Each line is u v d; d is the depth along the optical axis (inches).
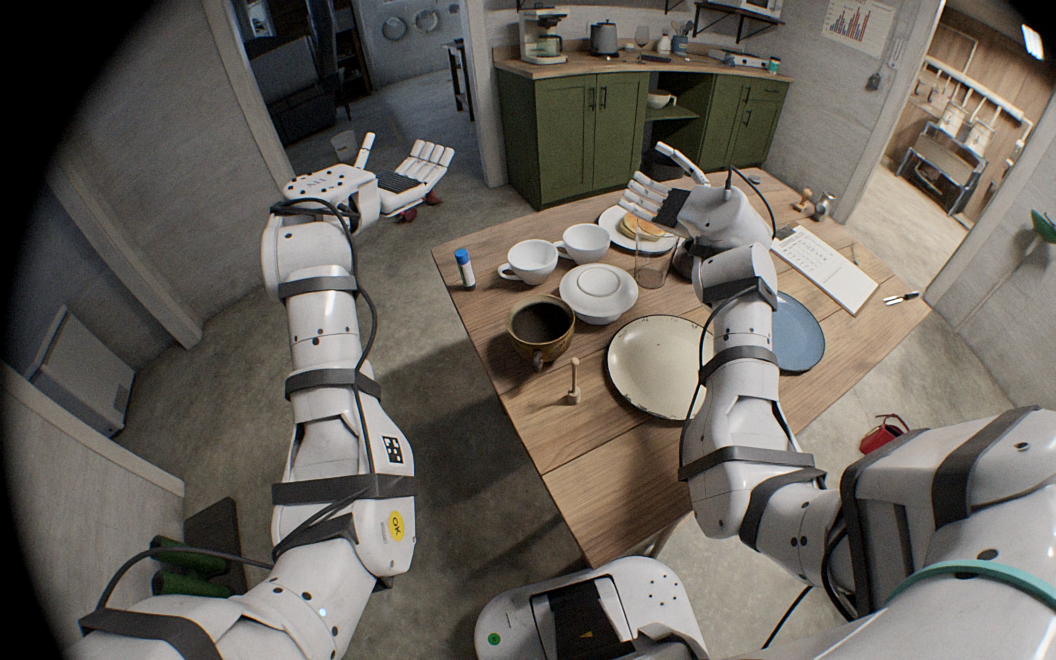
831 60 63.34
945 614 2.29
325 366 11.46
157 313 52.31
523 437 22.18
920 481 5.01
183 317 59.68
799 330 26.95
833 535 8.50
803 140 87.88
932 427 55.29
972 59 68.10
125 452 33.20
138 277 43.72
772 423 15.55
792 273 30.99
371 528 10.27
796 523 10.17
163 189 40.96
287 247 10.75
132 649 2.31
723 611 41.60
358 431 11.81
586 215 34.50
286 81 111.49
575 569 44.94
